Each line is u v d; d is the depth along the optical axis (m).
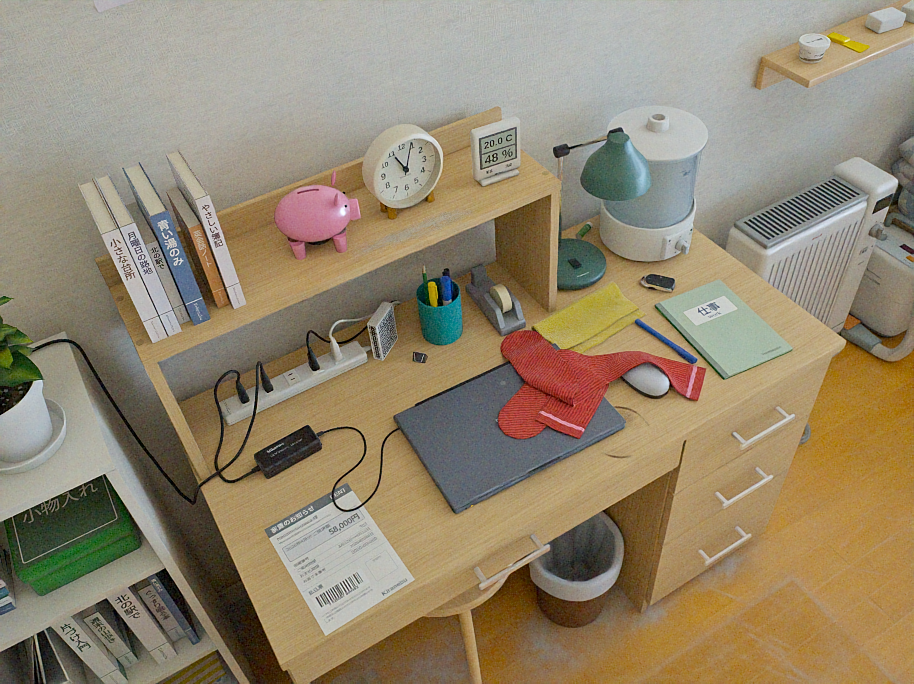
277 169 1.332
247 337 1.515
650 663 1.819
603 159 1.313
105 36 1.078
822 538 2.000
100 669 1.398
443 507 1.294
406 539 1.259
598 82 1.581
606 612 1.907
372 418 1.429
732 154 1.944
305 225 1.219
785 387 1.489
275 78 1.236
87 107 1.121
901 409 2.250
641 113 1.568
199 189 1.084
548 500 1.290
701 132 1.518
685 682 1.786
